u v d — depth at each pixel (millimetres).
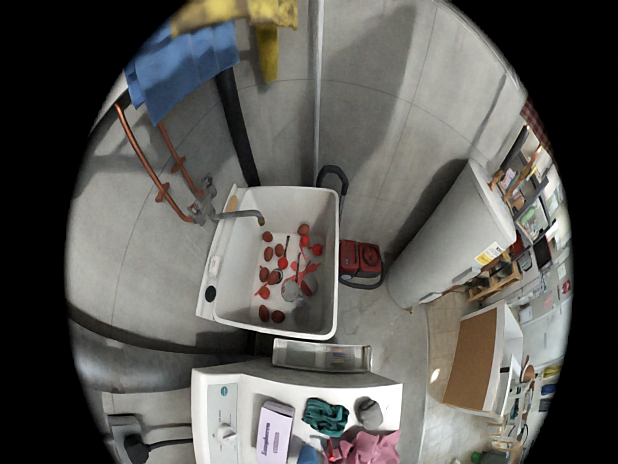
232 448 290
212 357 509
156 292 299
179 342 394
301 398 395
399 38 217
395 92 438
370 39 263
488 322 884
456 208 571
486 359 747
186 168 365
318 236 992
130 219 178
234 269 667
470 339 1076
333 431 338
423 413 1073
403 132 595
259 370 510
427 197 908
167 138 220
